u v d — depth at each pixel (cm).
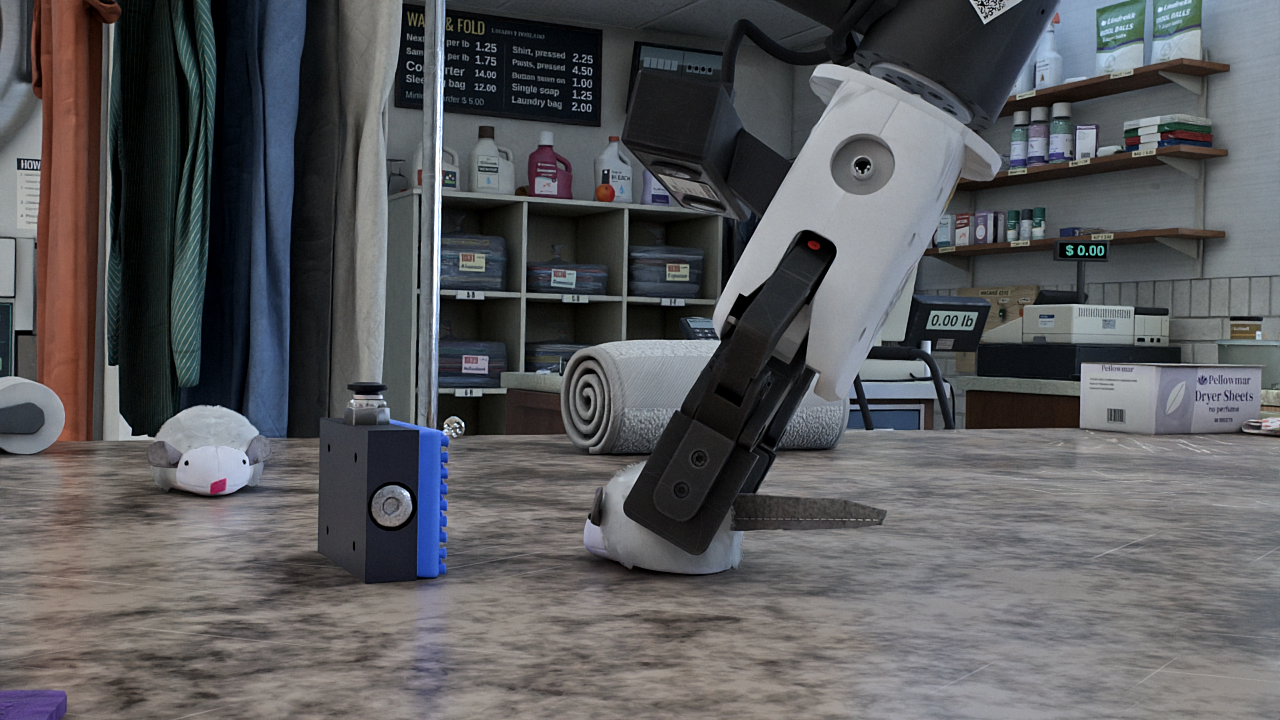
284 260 116.3
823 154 45.1
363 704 30.2
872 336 48.2
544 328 543.7
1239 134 385.8
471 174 498.8
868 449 108.6
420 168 490.1
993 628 39.8
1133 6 406.9
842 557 52.6
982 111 47.6
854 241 44.4
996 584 47.3
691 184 49.5
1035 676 34.1
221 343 124.1
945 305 344.2
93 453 91.2
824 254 45.0
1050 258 451.9
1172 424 136.7
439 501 46.0
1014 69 47.7
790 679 33.2
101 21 112.2
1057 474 89.9
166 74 119.1
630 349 99.1
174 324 113.8
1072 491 79.2
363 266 118.6
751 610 41.8
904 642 37.7
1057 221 449.2
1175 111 406.2
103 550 50.8
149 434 131.2
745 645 36.9
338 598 42.4
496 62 532.0
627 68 558.6
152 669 33.0
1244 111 384.4
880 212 44.4
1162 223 410.0
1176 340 405.7
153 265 122.9
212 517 60.5
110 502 65.1
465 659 34.6
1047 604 43.8
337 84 124.3
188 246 112.8
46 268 143.6
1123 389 138.6
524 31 537.0
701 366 100.2
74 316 110.7
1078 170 424.3
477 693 31.3
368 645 36.0
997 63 47.0
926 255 486.9
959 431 134.8
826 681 33.1
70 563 47.8
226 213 123.5
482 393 526.6
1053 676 34.1
